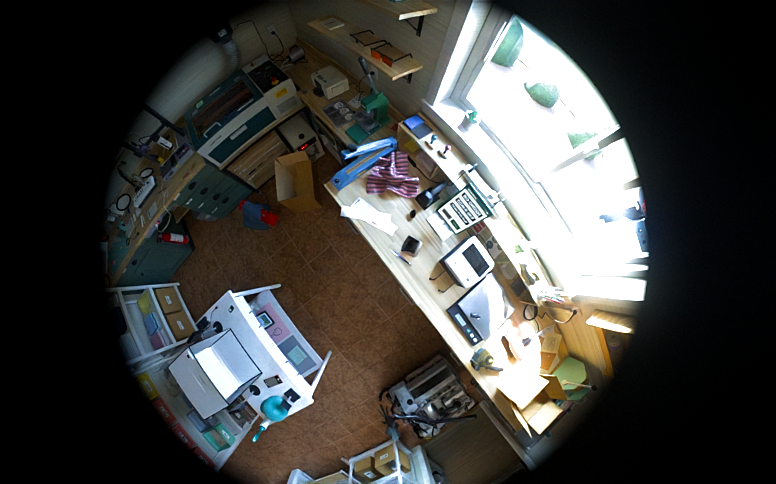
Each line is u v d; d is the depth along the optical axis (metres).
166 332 1.315
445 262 0.876
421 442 1.654
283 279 1.836
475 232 0.977
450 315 0.921
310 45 1.107
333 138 1.397
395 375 1.748
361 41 0.662
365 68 0.642
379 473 1.381
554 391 0.692
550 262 0.741
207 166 1.160
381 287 1.835
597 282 0.595
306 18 0.866
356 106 1.106
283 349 1.518
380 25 0.597
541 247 0.767
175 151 1.022
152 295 1.359
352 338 1.786
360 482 1.458
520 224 0.835
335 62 1.078
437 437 1.657
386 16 0.533
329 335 1.787
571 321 0.796
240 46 0.935
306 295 1.823
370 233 0.975
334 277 1.842
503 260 0.888
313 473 1.582
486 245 0.966
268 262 1.852
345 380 1.740
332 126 1.090
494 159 0.769
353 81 1.111
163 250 1.368
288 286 1.831
